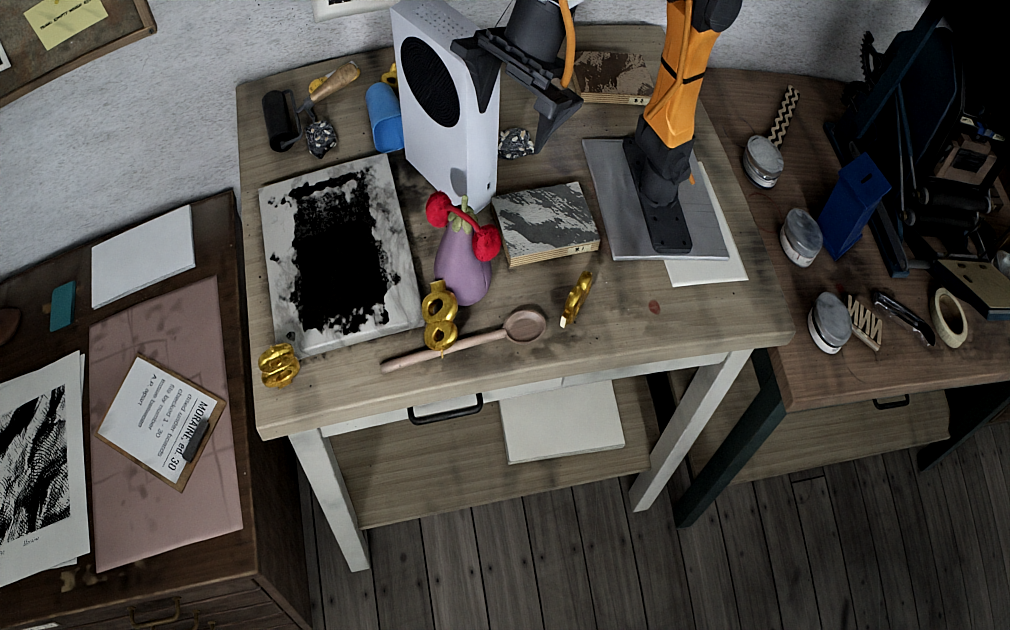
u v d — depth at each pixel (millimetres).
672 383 1551
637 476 1719
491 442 1570
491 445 1569
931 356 903
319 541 1818
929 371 899
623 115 984
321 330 950
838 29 945
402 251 959
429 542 1772
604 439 1515
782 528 1620
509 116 1013
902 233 903
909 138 772
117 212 1373
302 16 1024
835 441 1445
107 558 1218
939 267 821
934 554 1503
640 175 923
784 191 1018
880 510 1569
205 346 1278
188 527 1201
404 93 882
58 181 1244
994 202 900
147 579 1197
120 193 1325
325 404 947
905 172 826
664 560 1662
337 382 952
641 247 916
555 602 1689
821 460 1444
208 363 1268
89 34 943
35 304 1384
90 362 1318
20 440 1306
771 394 1051
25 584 1238
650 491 1567
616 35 1028
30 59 947
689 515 1569
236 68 1105
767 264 890
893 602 1509
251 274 1014
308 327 955
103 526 1233
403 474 1587
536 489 1531
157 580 1194
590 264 933
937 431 1387
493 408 1586
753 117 1062
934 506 1530
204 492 1213
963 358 887
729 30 1026
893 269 931
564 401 1549
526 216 940
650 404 1528
